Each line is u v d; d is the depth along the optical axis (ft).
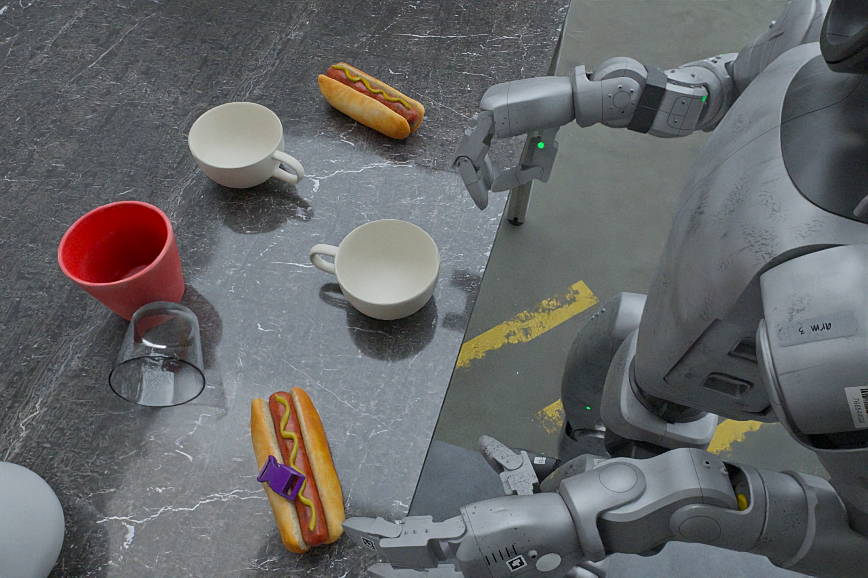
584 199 6.014
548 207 5.958
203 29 3.184
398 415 2.120
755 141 1.367
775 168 1.278
